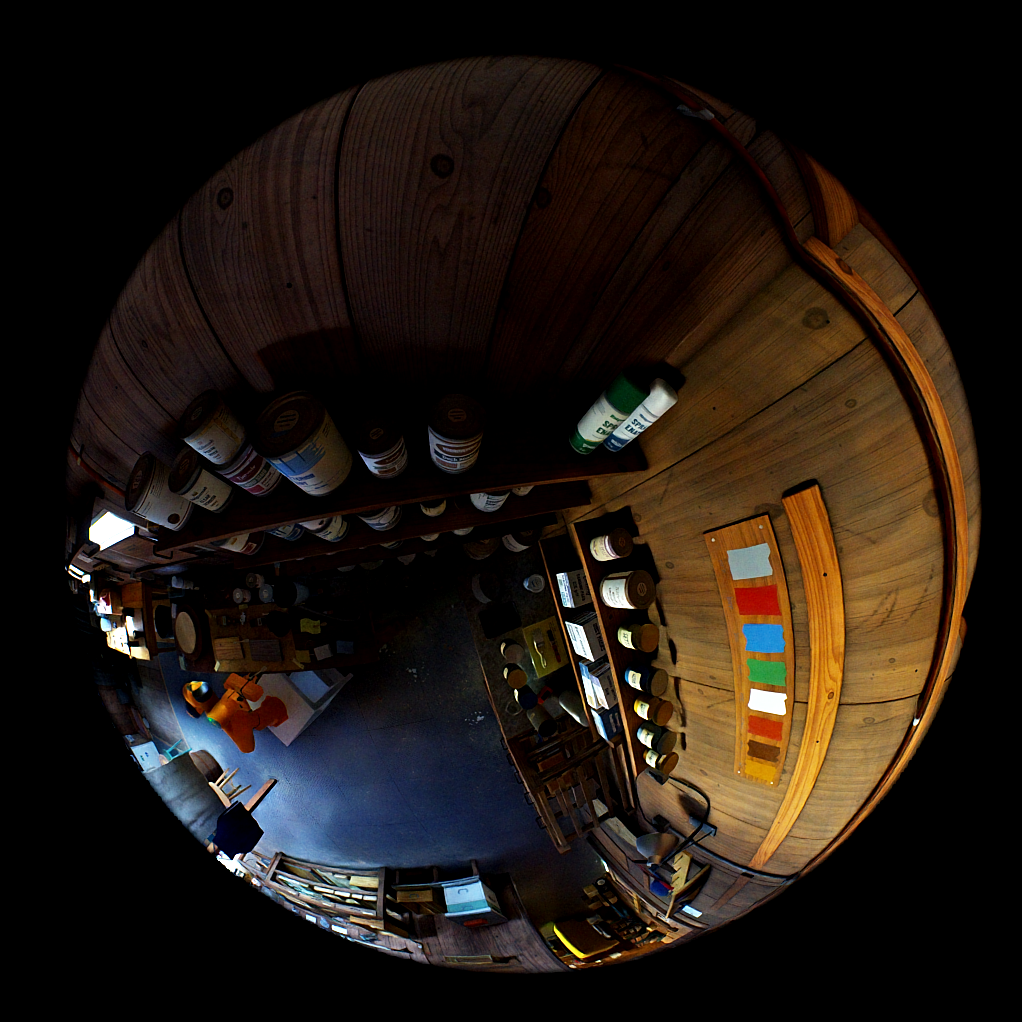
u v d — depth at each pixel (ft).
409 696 4.682
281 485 0.843
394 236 0.354
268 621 1.962
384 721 4.184
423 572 3.345
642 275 0.631
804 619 0.699
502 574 3.745
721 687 1.190
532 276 0.623
